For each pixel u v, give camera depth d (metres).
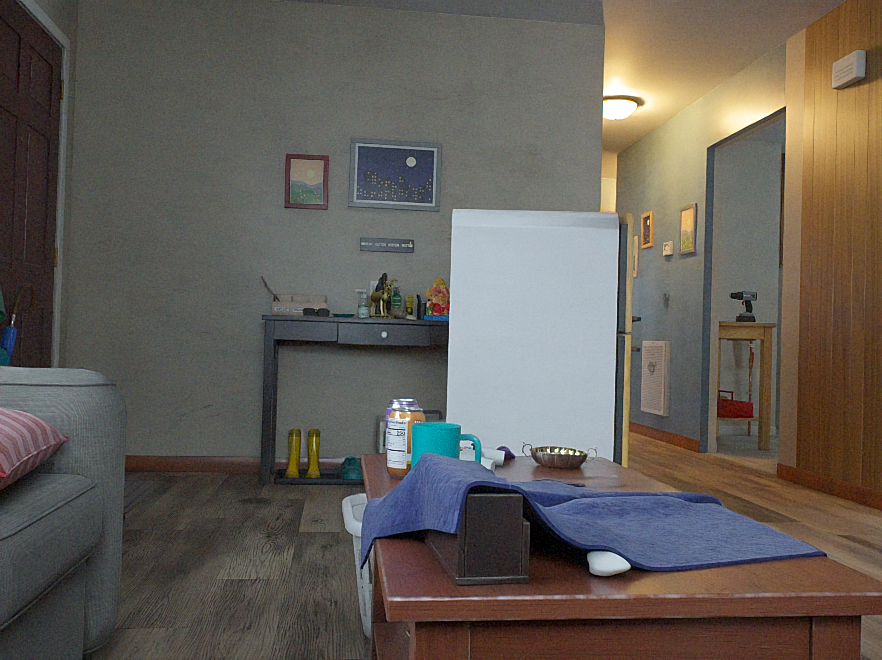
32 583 1.121
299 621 2.036
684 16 4.370
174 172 4.237
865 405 3.860
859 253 3.939
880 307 3.774
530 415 2.493
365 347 4.349
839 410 4.059
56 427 1.505
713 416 5.640
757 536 1.063
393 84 4.383
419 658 0.813
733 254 6.854
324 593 2.267
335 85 4.345
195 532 2.930
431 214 4.401
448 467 0.904
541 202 4.477
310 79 4.329
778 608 0.829
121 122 4.207
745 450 5.836
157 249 4.222
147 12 4.229
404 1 4.280
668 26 4.511
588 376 2.487
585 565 0.915
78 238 4.174
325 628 1.992
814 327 4.295
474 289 2.507
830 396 4.137
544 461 1.638
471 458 1.528
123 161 4.206
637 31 4.595
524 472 1.574
